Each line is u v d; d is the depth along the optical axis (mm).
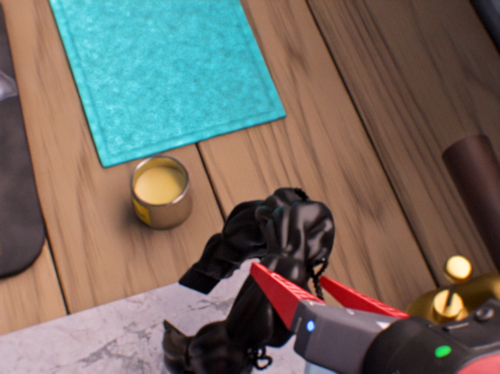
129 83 1197
